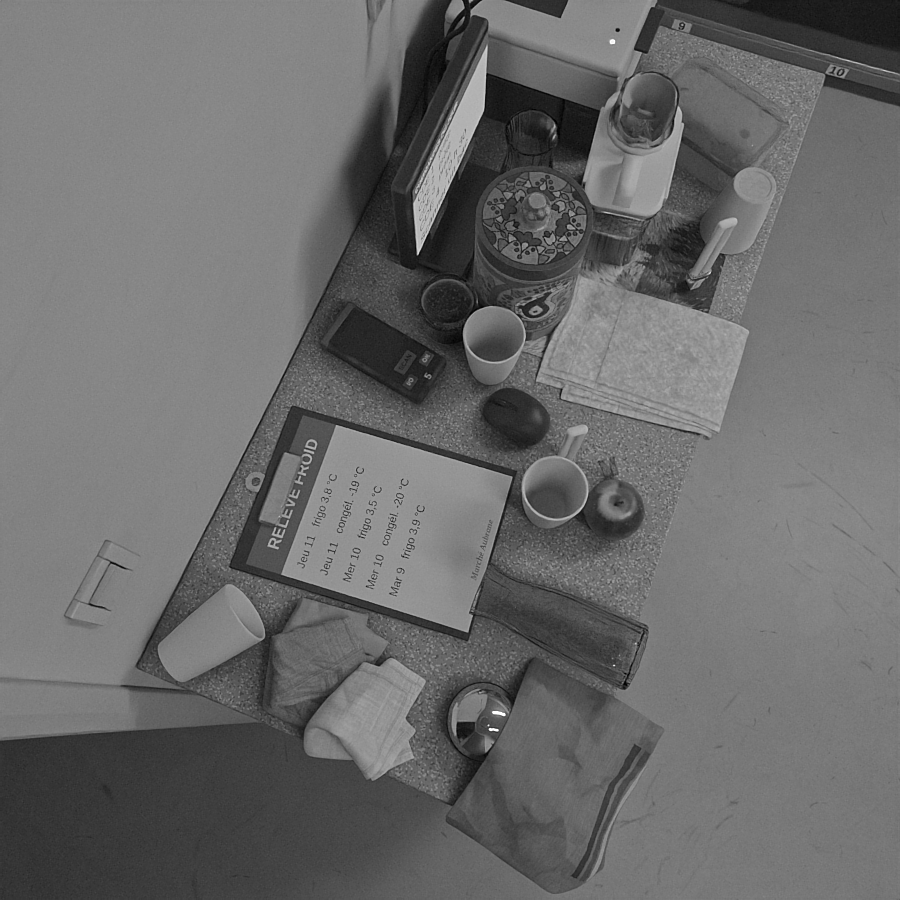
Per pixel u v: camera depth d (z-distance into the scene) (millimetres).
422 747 1017
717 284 1199
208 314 884
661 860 1819
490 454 1126
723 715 1905
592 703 1025
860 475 2070
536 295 1046
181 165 735
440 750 1016
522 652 1049
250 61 785
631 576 1077
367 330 1154
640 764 1025
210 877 1811
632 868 1814
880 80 2320
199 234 807
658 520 1099
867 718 1904
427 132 993
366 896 1799
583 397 1147
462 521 1095
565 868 988
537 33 1114
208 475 1044
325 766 1873
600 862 1020
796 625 1964
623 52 1105
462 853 1822
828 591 1987
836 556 2011
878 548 2017
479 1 1064
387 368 1137
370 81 1090
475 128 1177
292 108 902
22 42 526
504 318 1093
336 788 1860
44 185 584
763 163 1259
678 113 1107
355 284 1202
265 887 1805
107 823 1843
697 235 1222
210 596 1071
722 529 2030
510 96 1212
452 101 1012
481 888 1803
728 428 2106
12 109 535
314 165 1011
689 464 1122
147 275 746
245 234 900
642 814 1845
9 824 1845
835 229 2271
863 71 2316
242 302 954
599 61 1101
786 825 1840
